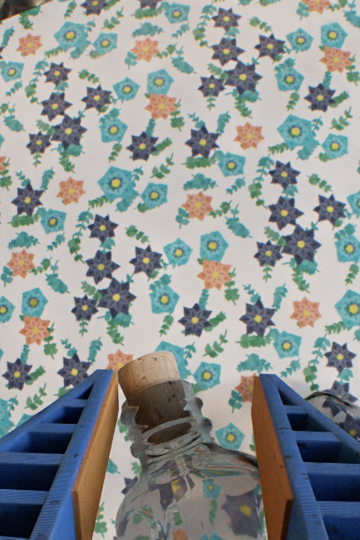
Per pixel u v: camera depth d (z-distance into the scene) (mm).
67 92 354
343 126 328
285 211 340
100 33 345
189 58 338
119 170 354
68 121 356
